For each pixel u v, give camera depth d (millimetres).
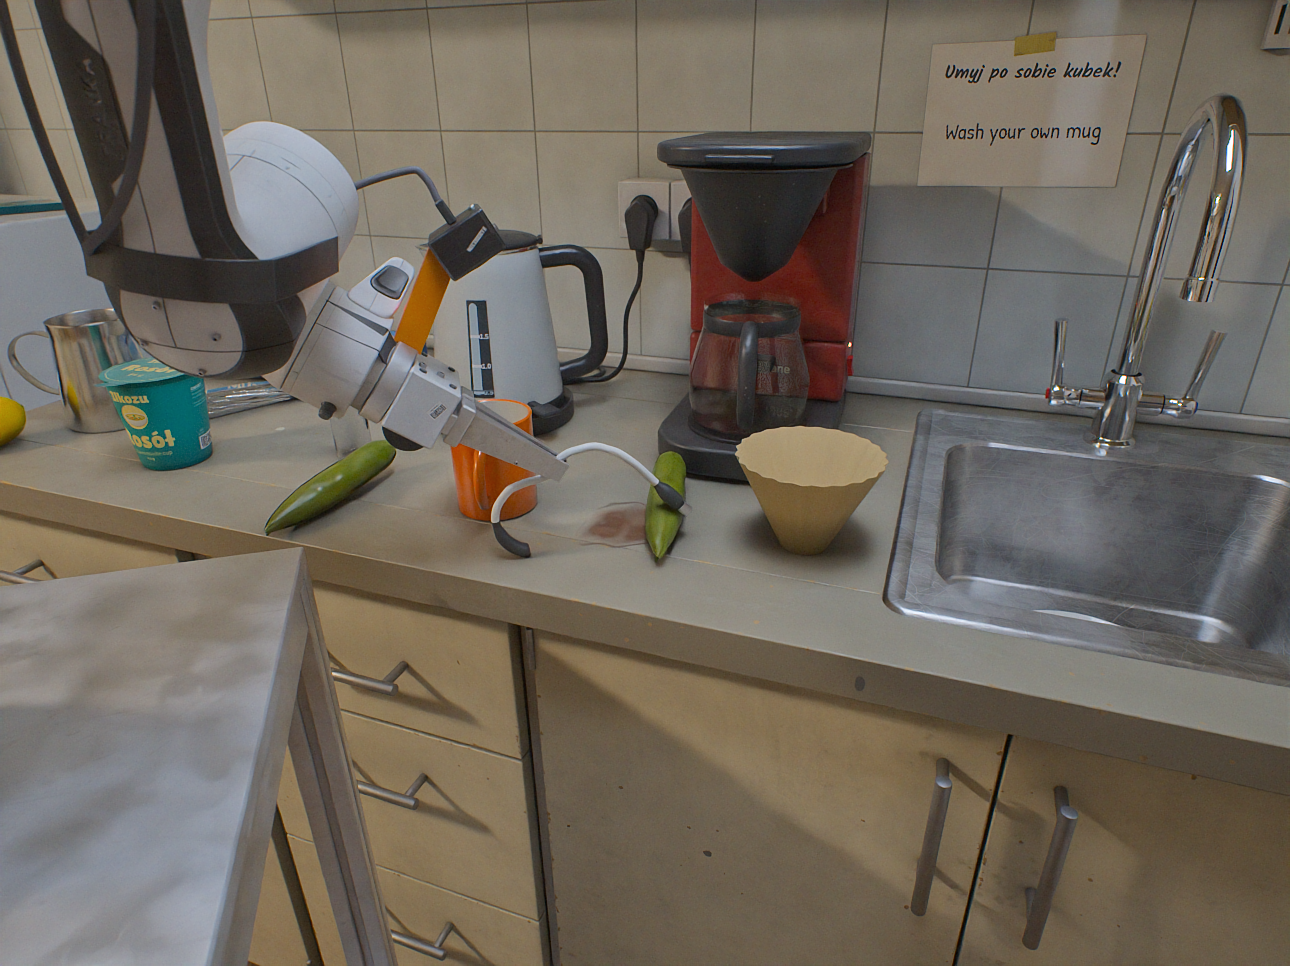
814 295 895
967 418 993
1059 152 898
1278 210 853
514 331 917
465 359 922
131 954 342
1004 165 922
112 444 950
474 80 1097
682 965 845
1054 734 547
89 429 979
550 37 1039
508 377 930
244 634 547
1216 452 893
